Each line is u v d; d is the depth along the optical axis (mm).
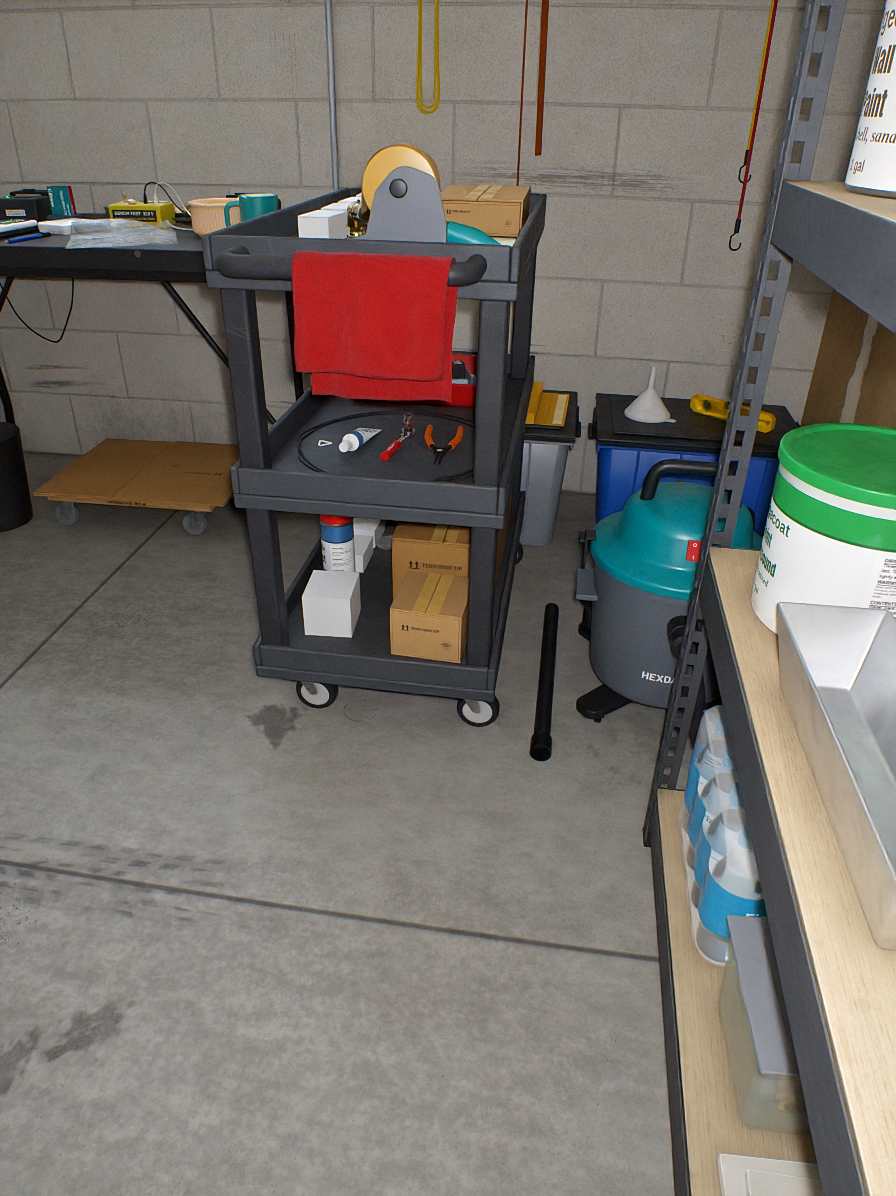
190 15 1953
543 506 2071
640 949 1123
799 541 800
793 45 1802
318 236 1305
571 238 2088
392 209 1073
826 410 2029
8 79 2088
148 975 1076
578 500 2397
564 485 2446
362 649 1499
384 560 1790
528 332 1766
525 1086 961
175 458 2278
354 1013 1037
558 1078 970
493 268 1042
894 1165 423
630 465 1969
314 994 1059
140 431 2571
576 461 2401
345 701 1581
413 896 1195
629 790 1387
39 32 2019
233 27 1953
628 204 2026
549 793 1379
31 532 2171
